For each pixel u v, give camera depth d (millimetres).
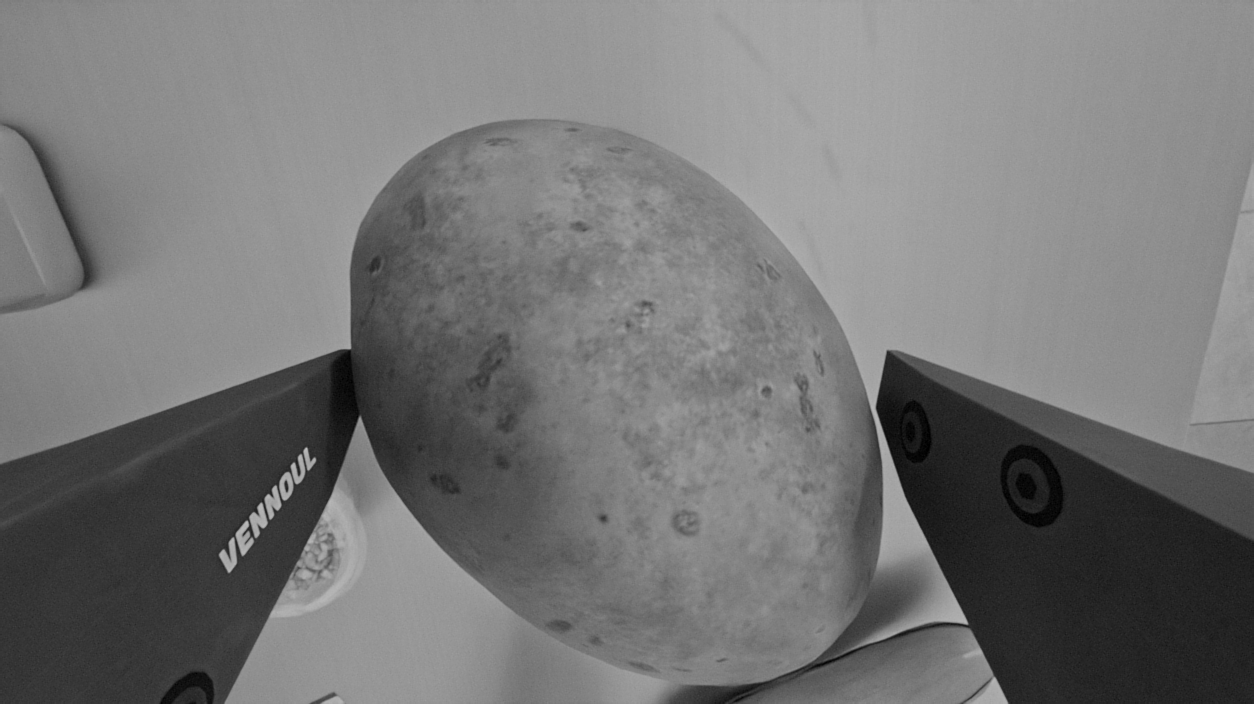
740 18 216
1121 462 59
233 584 73
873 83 224
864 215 239
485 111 225
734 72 222
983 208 239
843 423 83
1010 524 71
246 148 228
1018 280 249
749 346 75
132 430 67
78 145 227
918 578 296
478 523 80
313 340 253
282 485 80
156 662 63
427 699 317
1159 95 226
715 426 72
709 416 72
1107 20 218
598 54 219
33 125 225
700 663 84
